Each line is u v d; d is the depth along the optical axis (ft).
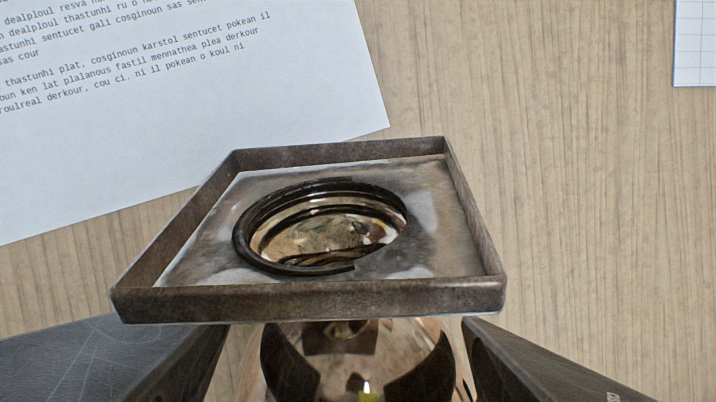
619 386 0.222
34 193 0.510
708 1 0.622
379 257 0.209
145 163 0.526
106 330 0.202
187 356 0.204
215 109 0.533
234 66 0.532
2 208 0.506
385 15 0.556
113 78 0.512
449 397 0.267
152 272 0.207
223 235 0.246
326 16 0.543
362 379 0.242
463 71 0.578
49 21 0.496
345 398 0.238
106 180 0.521
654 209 0.643
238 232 0.245
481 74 0.583
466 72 0.579
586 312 0.641
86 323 0.207
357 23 0.550
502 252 0.611
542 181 0.611
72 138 0.511
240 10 0.527
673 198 0.647
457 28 0.572
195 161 0.535
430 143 0.313
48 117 0.505
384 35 0.558
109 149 0.518
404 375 0.250
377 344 0.252
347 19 0.548
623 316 0.652
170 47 0.518
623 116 0.622
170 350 0.189
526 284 0.622
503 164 0.599
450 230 0.224
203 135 0.533
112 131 0.517
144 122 0.521
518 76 0.591
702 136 0.645
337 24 0.546
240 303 0.173
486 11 0.576
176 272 0.217
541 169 0.609
